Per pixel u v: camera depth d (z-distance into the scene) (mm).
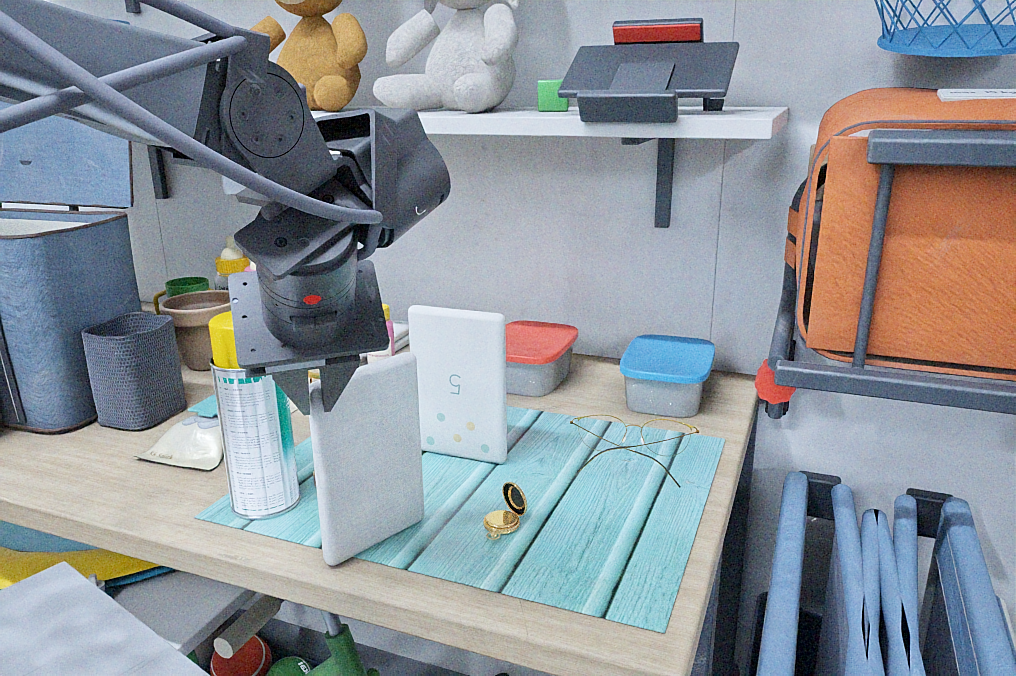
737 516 1137
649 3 1010
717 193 1049
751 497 1163
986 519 1045
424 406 861
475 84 885
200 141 392
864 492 1096
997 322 760
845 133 743
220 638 968
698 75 814
